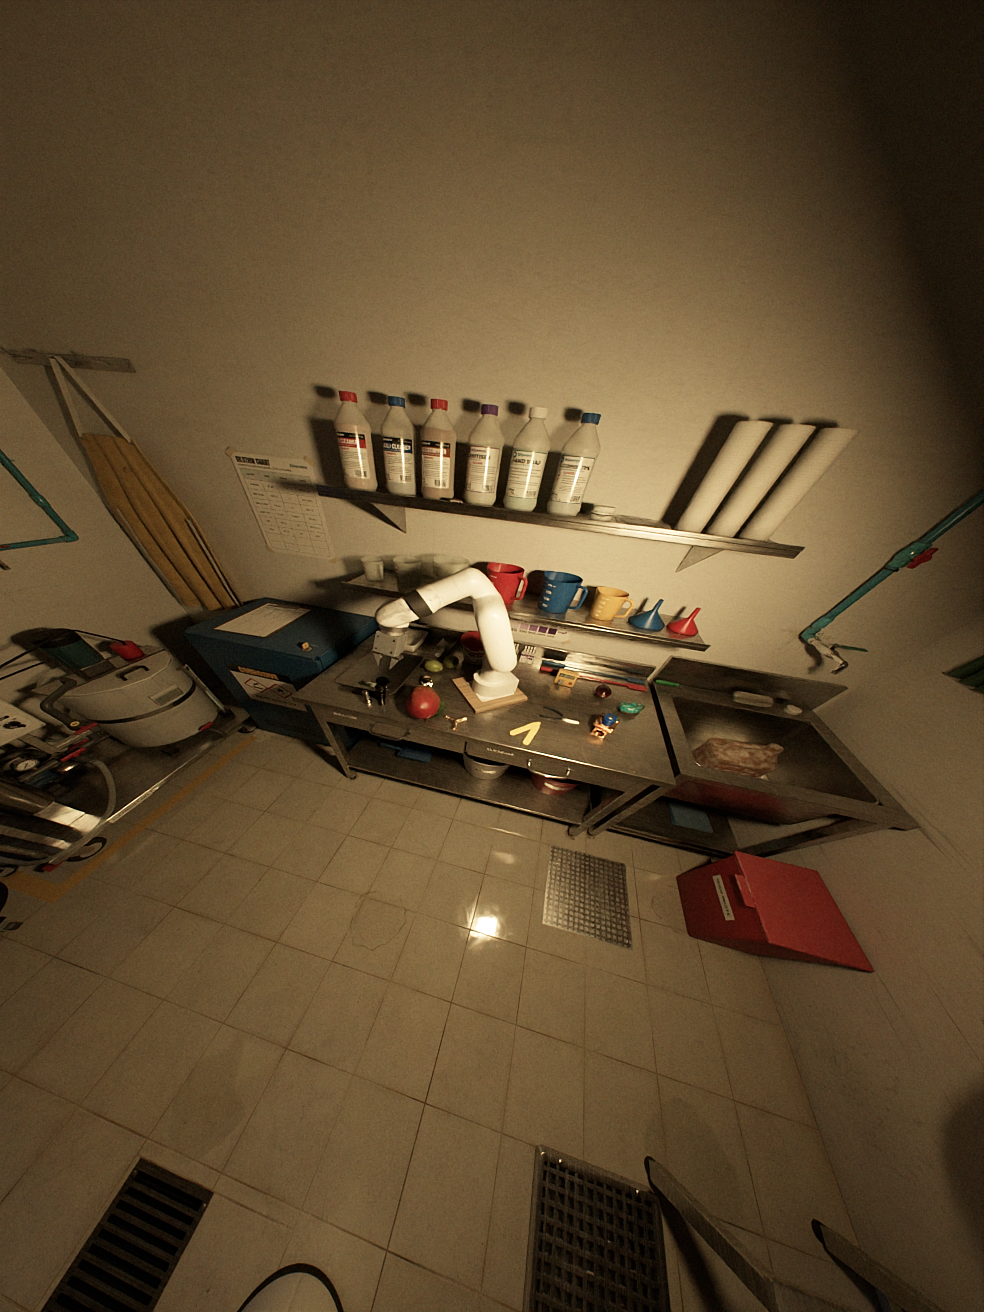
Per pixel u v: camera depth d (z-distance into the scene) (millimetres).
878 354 592
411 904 1174
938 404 618
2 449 1045
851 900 932
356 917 1127
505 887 1248
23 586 1179
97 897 1109
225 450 1022
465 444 853
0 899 1028
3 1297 599
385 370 779
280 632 1234
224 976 976
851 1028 842
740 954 1137
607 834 1468
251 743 1718
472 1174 743
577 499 780
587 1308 634
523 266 614
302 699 1003
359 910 1144
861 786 920
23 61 577
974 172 458
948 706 866
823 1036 892
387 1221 689
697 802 1090
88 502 1266
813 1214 739
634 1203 711
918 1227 649
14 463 1075
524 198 559
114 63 556
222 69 536
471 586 740
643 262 578
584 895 1247
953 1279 596
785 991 1019
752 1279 513
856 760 995
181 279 744
